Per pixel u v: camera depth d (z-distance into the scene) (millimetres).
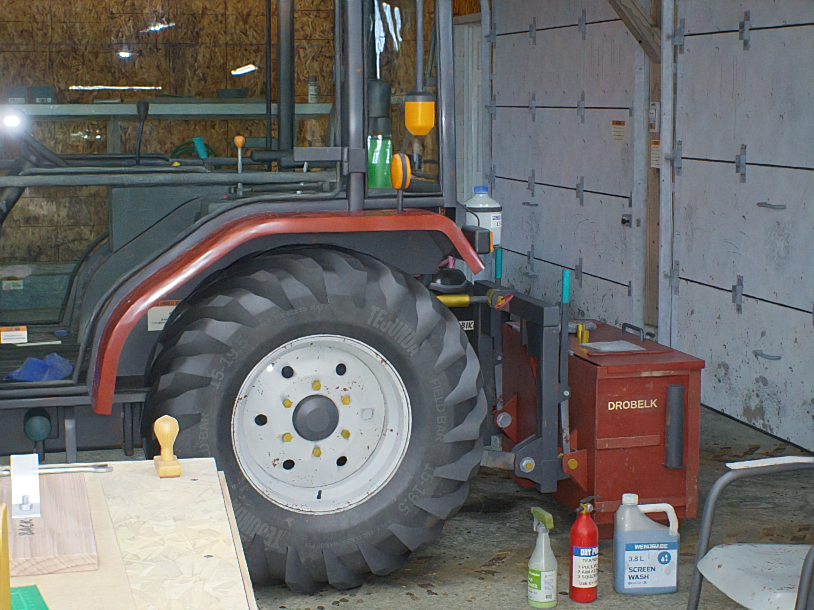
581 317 8514
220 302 4159
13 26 10256
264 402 4378
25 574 1493
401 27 10963
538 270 9184
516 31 9415
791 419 6231
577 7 8396
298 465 4426
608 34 7978
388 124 4443
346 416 4437
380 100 4707
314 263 4214
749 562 3275
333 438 4436
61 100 10405
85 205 10544
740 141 6579
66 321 9795
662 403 4828
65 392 4205
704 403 7022
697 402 4857
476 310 5476
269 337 4220
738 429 6570
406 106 4277
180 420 4168
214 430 4212
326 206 4339
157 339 4461
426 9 10994
